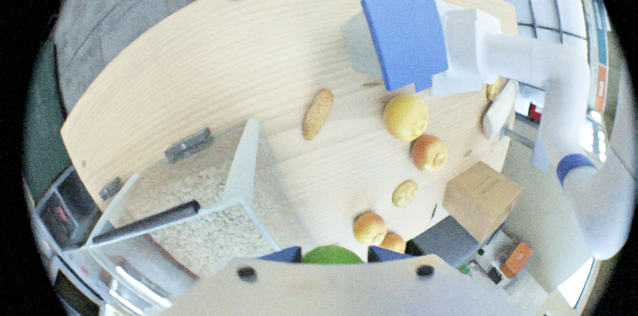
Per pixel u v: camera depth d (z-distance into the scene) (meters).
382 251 0.096
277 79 0.251
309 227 0.396
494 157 0.565
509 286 1.080
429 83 0.197
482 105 0.411
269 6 0.200
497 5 0.283
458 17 0.234
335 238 0.440
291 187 0.336
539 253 1.037
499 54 0.197
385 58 0.169
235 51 0.215
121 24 0.454
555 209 0.888
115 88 0.154
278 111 0.272
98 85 0.131
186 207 0.086
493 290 1.277
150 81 0.182
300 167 0.324
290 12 0.213
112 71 0.140
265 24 0.211
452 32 0.256
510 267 1.132
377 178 0.391
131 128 0.194
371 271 0.052
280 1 0.201
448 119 0.386
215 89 0.228
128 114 0.183
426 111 0.272
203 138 0.224
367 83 0.294
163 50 0.173
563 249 0.671
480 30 0.210
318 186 0.353
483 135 0.470
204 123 0.242
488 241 1.581
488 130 0.418
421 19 0.159
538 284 0.900
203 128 0.242
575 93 0.084
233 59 0.219
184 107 0.221
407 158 0.394
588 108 2.502
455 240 1.654
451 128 0.402
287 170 0.319
